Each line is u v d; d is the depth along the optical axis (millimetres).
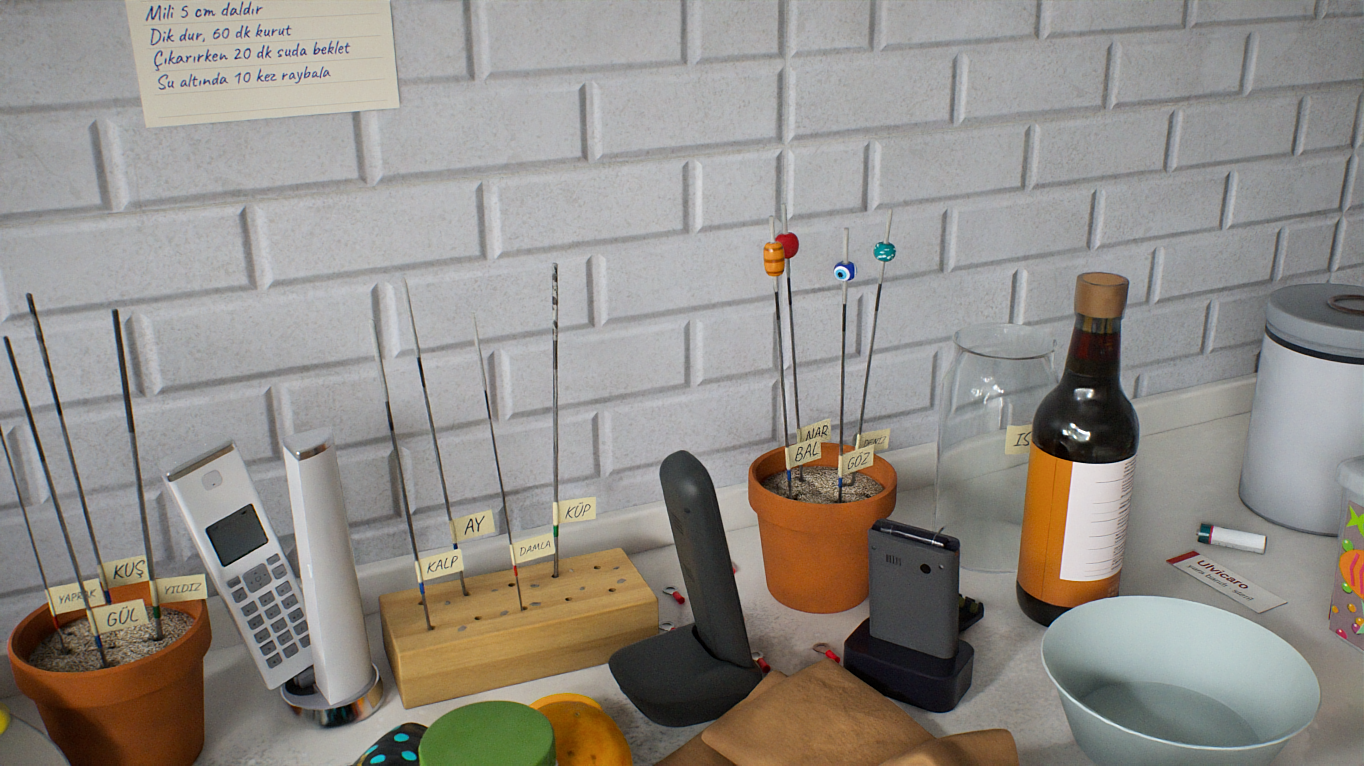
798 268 999
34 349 786
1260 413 1044
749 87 929
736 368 1006
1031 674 858
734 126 935
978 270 1075
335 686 802
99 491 831
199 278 813
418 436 912
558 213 900
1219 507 1075
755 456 1042
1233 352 1240
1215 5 1086
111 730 722
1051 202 1083
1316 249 1241
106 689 705
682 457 771
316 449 749
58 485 819
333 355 866
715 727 775
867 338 1050
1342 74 1176
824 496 922
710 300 975
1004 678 854
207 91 777
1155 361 1199
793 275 999
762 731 768
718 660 806
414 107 833
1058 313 1128
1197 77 1104
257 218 815
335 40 798
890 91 980
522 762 619
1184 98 1106
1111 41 1053
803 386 1039
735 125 935
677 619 920
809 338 1026
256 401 855
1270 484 1042
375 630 908
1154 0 1057
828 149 974
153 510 850
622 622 862
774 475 958
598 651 863
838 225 1001
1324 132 1192
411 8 812
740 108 932
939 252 1051
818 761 754
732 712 800
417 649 812
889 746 770
